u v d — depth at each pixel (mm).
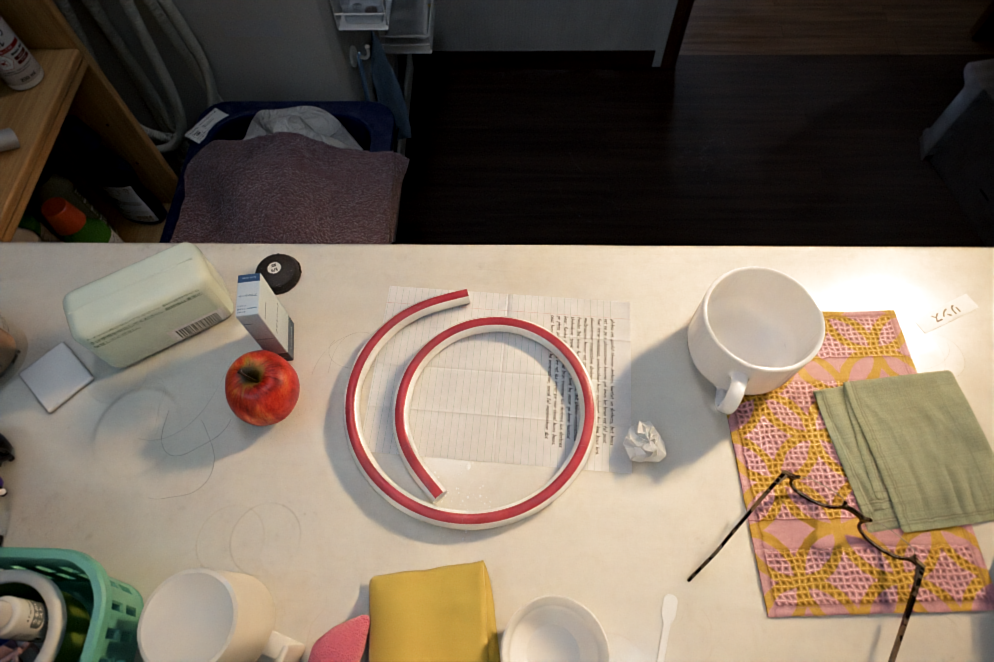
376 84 1496
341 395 606
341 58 1212
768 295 597
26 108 848
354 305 650
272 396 549
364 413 597
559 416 591
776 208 1644
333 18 1143
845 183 1677
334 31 1160
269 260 660
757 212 1640
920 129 1757
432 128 1792
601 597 521
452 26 1776
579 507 554
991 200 1541
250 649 481
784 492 554
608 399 598
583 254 673
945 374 594
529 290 654
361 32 1348
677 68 1882
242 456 580
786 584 521
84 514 559
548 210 1655
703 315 549
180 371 620
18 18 857
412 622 498
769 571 525
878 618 510
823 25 1955
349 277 665
